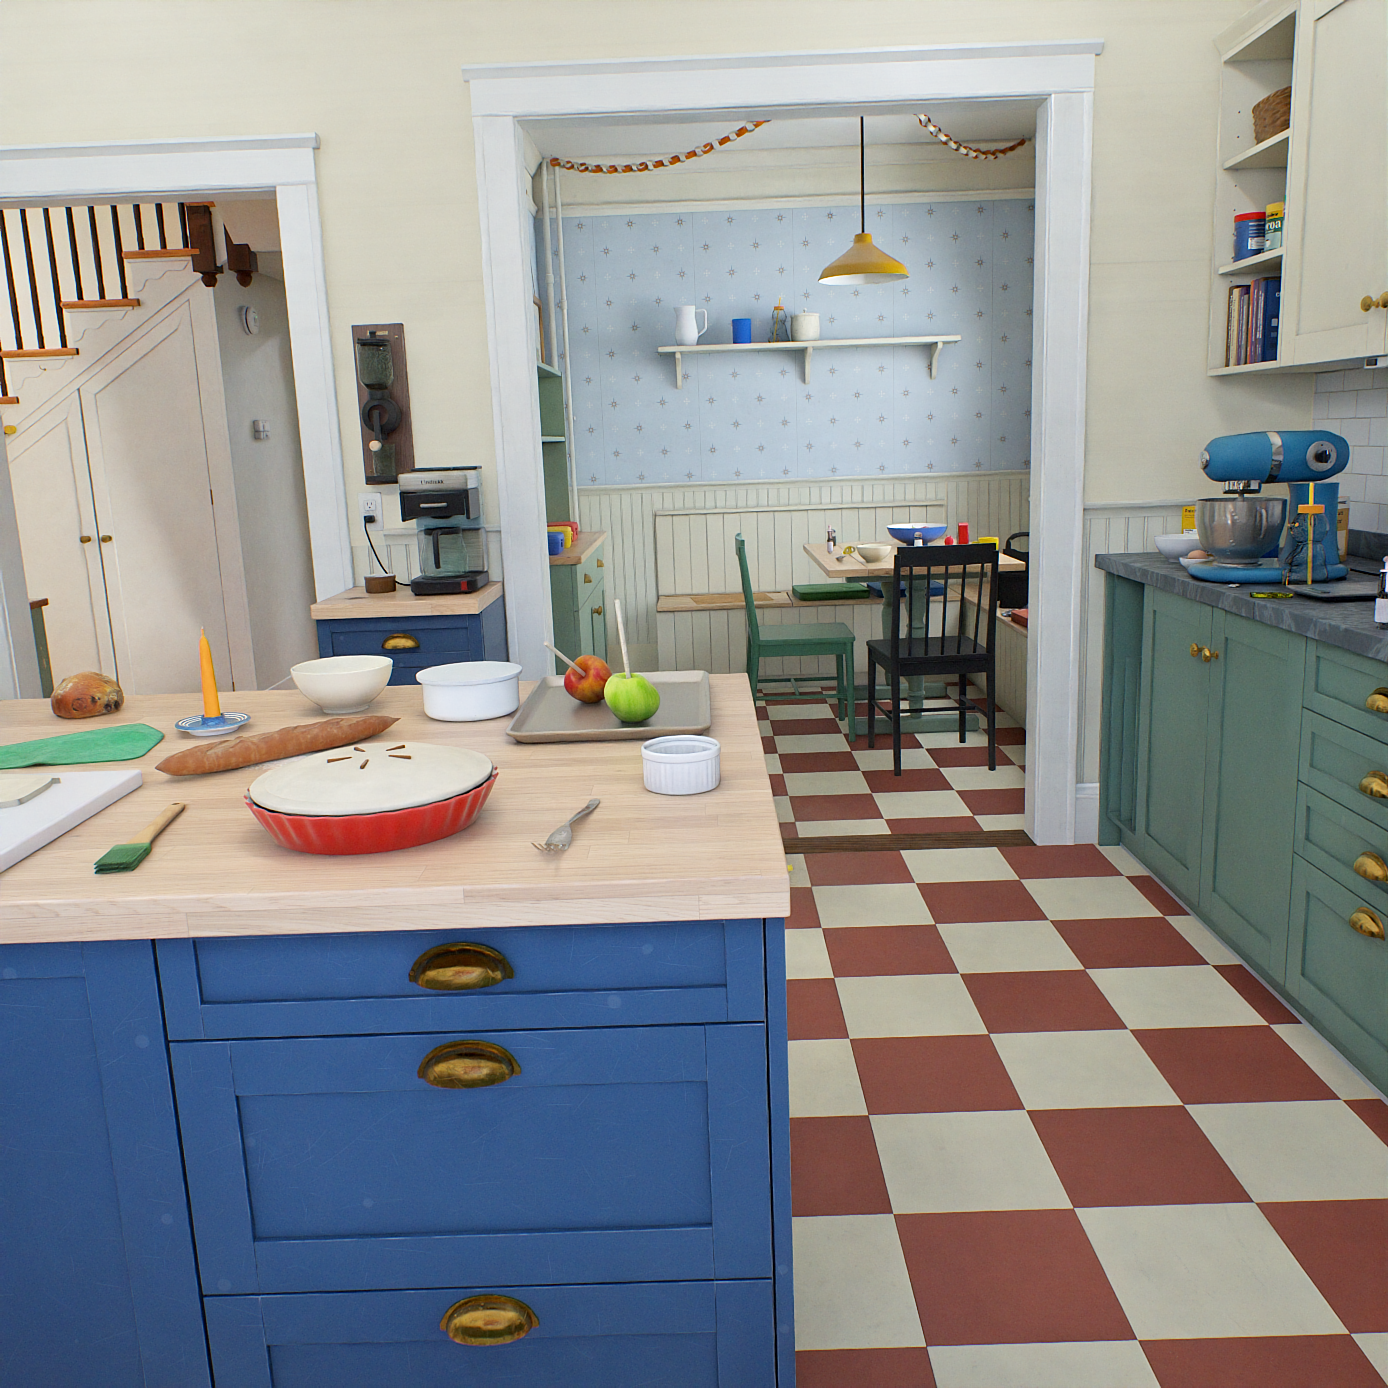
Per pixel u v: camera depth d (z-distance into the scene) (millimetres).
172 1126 1226
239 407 5629
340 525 3618
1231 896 2848
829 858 3771
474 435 3588
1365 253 2664
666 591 6645
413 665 3304
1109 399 3562
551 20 3364
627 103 3387
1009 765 4730
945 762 4807
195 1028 1204
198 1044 1208
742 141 5981
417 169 3442
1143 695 3354
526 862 1135
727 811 1267
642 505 6567
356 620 3280
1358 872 2215
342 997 1205
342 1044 1207
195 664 5710
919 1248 1959
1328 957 2406
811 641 5097
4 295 6364
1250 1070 2455
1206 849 2963
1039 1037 2619
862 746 5100
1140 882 3478
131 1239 1251
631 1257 1254
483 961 1174
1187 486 3611
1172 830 3199
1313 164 2872
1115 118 3409
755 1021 1207
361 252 3487
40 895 1098
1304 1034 2589
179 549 5603
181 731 1734
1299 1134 2230
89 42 3378
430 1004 1199
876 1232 2002
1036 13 3356
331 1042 1207
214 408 5467
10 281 5362
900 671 4606
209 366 5431
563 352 6413
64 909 1084
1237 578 2834
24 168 3426
